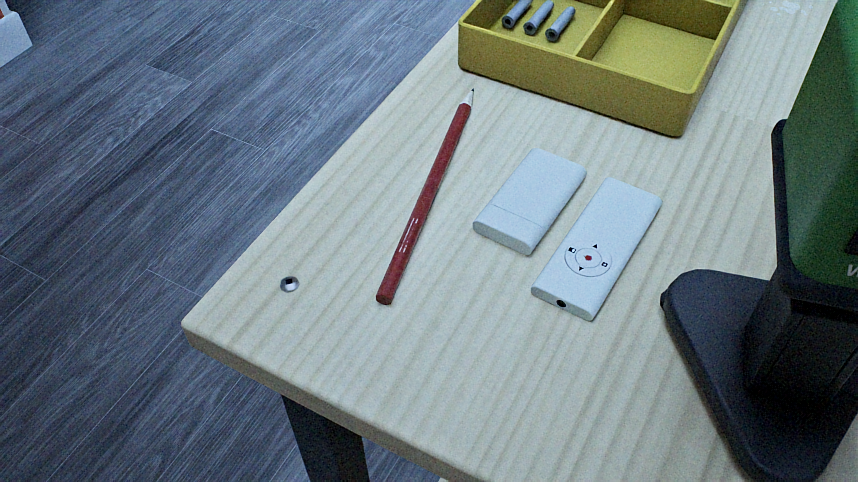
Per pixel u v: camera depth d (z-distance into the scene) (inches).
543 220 15.43
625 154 17.22
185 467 45.60
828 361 11.32
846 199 8.05
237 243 57.33
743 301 13.71
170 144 64.80
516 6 20.40
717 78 19.03
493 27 20.33
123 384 49.42
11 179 62.32
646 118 17.49
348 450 19.69
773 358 11.60
